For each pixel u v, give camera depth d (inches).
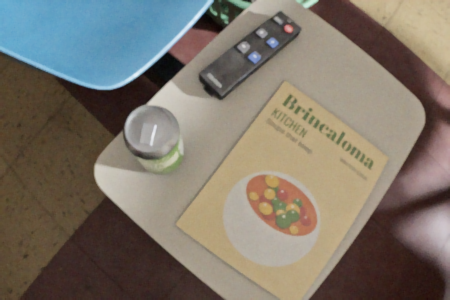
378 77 21.45
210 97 20.55
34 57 19.80
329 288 34.57
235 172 19.27
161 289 34.04
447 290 34.40
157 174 19.25
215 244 18.20
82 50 21.50
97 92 39.48
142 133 14.93
